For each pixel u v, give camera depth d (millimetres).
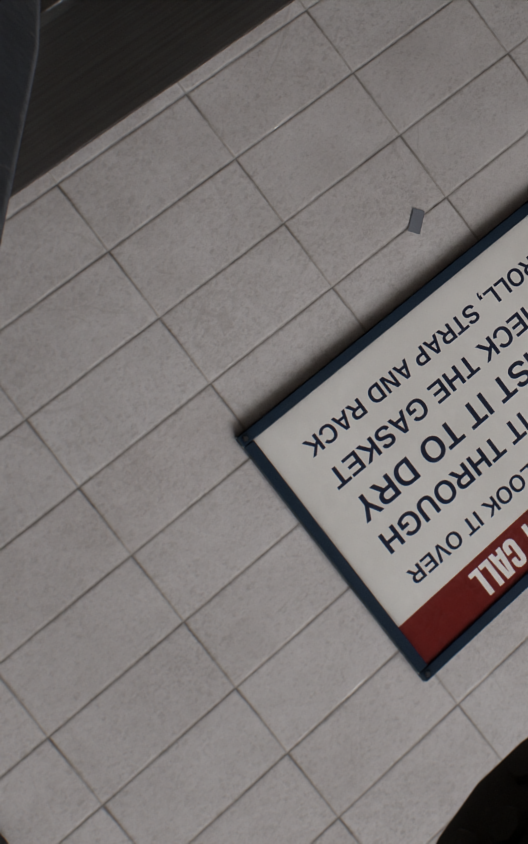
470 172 2585
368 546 2404
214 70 2467
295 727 2331
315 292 2459
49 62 2359
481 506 2477
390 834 2351
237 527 2354
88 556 2273
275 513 2377
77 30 2382
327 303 2463
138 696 2262
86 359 2321
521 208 2586
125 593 2282
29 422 2279
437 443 2471
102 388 2322
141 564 2297
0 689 2200
